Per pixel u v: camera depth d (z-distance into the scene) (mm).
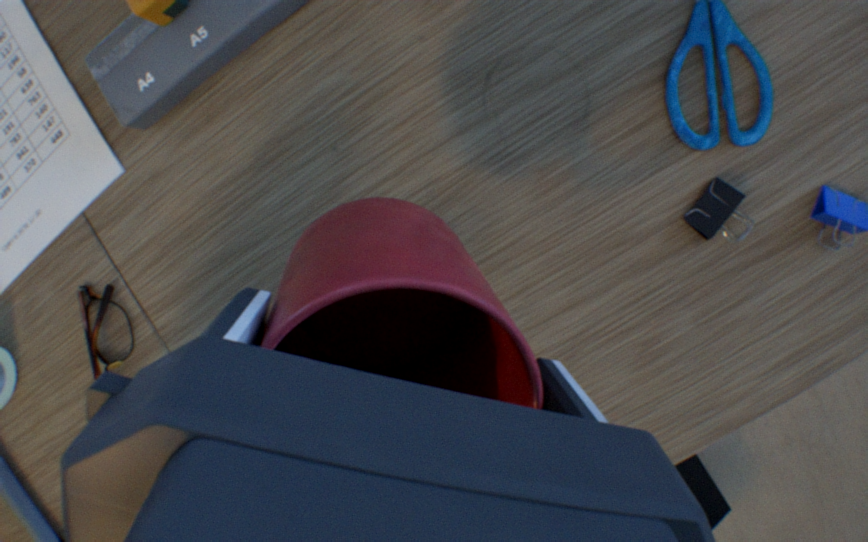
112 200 352
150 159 343
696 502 86
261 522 62
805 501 1088
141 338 367
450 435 86
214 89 330
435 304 233
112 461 73
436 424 88
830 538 1095
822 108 285
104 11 330
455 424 89
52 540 403
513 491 79
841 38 276
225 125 333
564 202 315
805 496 1086
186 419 72
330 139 326
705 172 301
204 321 358
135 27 299
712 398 323
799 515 1095
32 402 392
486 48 305
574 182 312
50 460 399
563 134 308
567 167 311
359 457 76
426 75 312
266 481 68
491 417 94
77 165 348
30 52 339
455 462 80
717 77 291
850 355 306
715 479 1106
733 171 299
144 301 361
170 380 79
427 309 233
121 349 371
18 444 402
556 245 320
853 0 271
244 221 342
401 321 233
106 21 331
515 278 326
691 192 304
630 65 297
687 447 330
